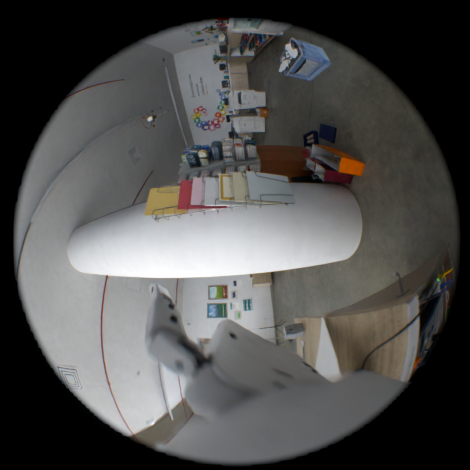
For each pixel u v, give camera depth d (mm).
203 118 7203
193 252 1024
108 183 2157
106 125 1433
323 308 1671
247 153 1468
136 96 1884
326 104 795
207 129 8052
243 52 1097
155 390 1968
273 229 968
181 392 3050
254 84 2971
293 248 1010
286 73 722
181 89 4773
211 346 59
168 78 2831
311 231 961
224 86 3693
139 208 1131
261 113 2855
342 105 594
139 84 1613
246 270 1164
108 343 1498
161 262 1072
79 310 1112
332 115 818
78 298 1181
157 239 1005
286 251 1021
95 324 1386
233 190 933
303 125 1483
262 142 4411
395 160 372
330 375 110
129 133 2419
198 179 970
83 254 1079
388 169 476
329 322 239
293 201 938
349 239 975
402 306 64
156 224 1012
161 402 1782
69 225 1167
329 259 1129
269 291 5828
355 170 782
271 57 960
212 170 1575
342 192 1013
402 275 455
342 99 536
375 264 774
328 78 459
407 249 422
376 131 416
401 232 478
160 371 2593
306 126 1418
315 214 951
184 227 994
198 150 1487
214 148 1409
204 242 998
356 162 725
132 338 2309
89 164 1416
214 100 6025
